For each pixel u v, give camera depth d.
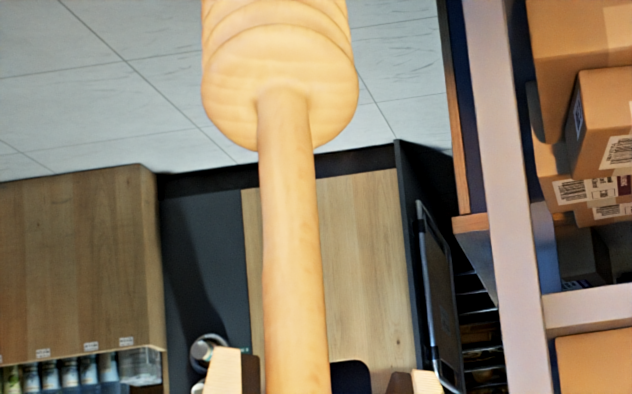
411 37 3.465
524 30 1.261
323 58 0.152
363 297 4.226
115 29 3.172
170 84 3.577
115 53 3.317
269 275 0.129
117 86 3.542
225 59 0.149
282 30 0.149
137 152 4.118
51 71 3.381
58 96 3.560
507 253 0.972
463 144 2.063
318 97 0.155
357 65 3.616
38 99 3.563
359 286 4.235
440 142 4.429
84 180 4.216
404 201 4.275
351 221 4.288
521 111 1.509
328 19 0.156
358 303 4.223
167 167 4.311
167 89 3.611
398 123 4.167
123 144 4.024
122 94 3.606
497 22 1.015
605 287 0.998
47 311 4.123
